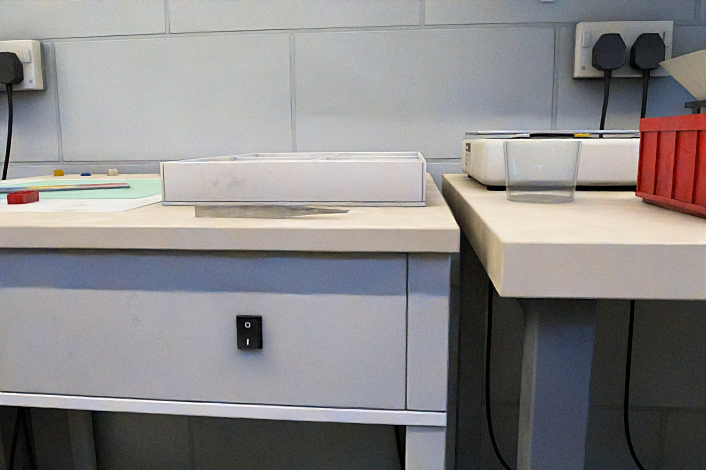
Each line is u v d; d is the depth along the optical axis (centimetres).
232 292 42.9
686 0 94.2
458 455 99.6
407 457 43.9
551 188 68.7
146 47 105.0
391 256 41.2
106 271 43.7
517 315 105.9
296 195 52.4
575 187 69.9
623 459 108.2
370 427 112.5
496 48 98.7
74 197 62.6
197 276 43.0
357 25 100.5
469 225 53.1
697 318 102.5
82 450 114.6
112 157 109.1
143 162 108.6
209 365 44.1
